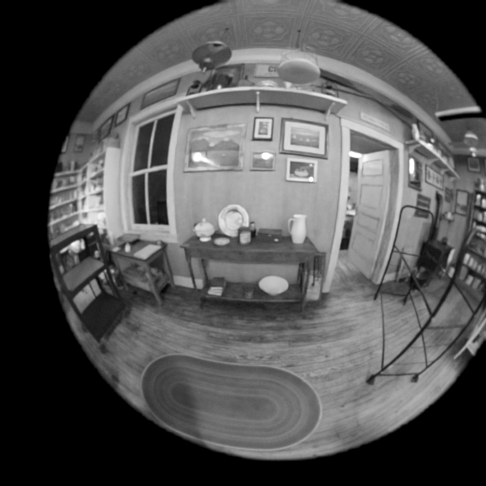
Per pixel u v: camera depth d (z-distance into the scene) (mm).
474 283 753
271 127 1224
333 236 1608
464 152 977
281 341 1069
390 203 1680
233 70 940
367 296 1638
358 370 675
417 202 1598
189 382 483
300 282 1734
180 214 1395
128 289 1144
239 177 1362
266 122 1214
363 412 255
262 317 1354
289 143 1300
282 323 1290
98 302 508
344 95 1161
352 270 2336
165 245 1399
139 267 1429
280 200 1457
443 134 1201
